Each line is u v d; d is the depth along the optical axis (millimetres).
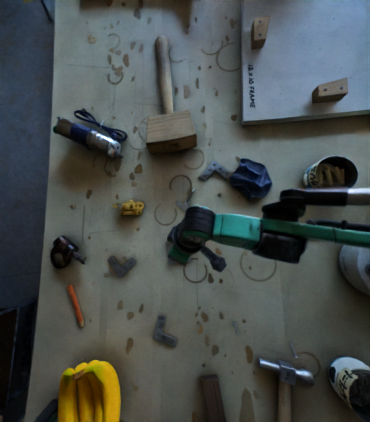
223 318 443
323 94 429
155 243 485
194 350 444
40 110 1616
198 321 450
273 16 488
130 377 458
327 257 427
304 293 426
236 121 490
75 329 489
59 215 531
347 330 408
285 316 426
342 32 460
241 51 503
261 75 476
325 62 458
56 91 577
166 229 485
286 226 202
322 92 429
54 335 495
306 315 421
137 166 515
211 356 438
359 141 445
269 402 414
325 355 409
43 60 1664
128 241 495
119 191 514
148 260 482
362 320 407
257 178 453
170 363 449
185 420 432
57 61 588
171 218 486
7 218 1546
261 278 441
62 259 516
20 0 1757
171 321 458
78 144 548
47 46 1673
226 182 476
